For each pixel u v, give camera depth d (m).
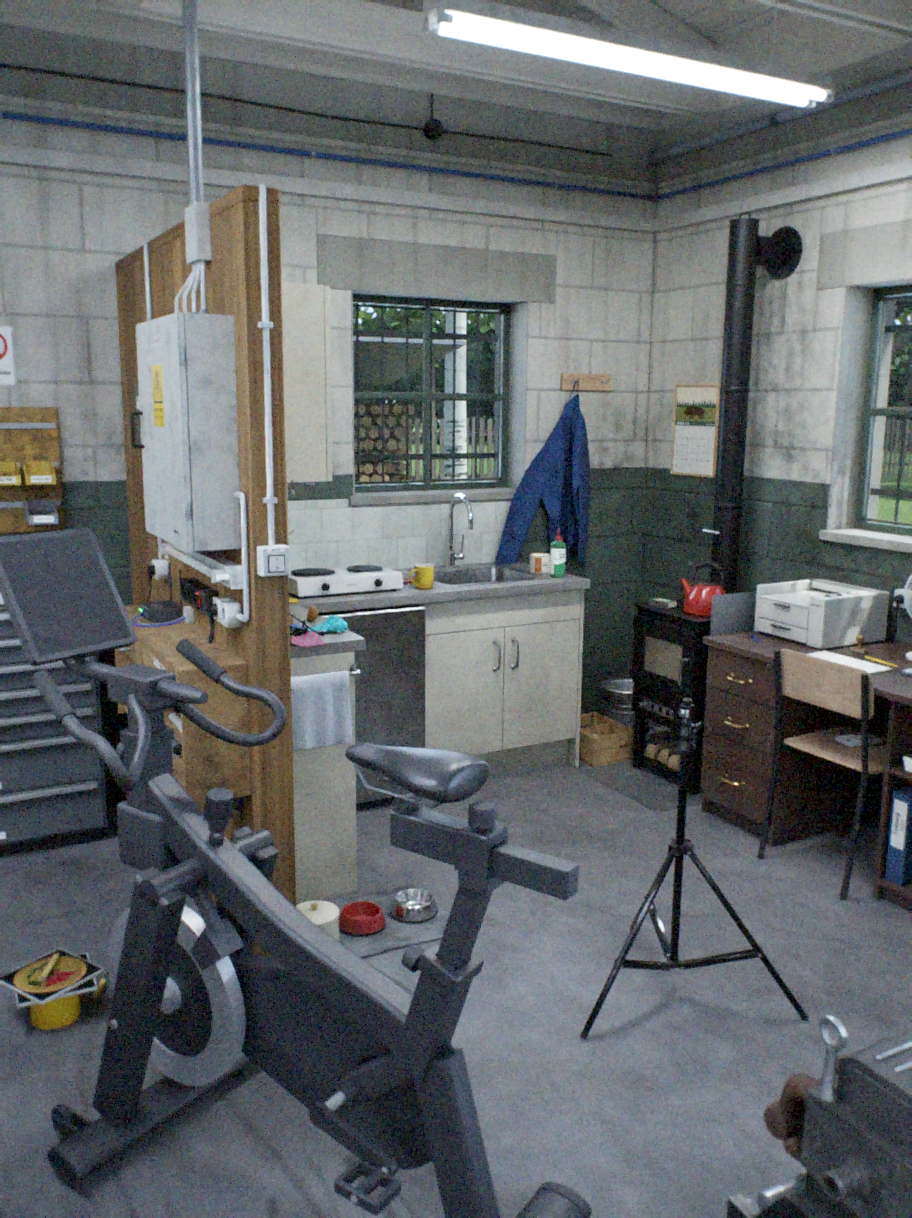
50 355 3.999
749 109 4.597
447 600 4.308
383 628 4.189
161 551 3.704
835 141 4.209
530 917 3.427
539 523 5.200
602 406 5.258
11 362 3.935
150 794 2.245
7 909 3.448
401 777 1.774
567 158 4.914
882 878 3.559
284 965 2.073
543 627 4.611
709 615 4.432
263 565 2.734
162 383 2.861
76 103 3.889
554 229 4.950
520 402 5.077
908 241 3.945
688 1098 2.537
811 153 4.320
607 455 5.324
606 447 5.313
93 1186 2.235
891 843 3.522
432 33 4.086
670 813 4.313
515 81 4.365
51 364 4.007
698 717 4.447
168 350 2.771
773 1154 2.349
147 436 3.090
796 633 4.069
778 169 4.484
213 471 2.774
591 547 5.377
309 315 3.171
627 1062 2.674
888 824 3.530
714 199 4.840
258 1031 2.279
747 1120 2.461
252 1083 2.578
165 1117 2.373
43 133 3.858
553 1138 2.394
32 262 3.915
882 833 3.524
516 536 5.076
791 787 3.992
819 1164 1.434
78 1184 2.240
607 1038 2.775
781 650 3.745
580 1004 2.932
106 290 4.055
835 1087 1.440
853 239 4.166
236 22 3.734
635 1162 2.321
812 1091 1.441
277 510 2.774
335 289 4.493
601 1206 2.192
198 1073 2.328
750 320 4.398
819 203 4.305
